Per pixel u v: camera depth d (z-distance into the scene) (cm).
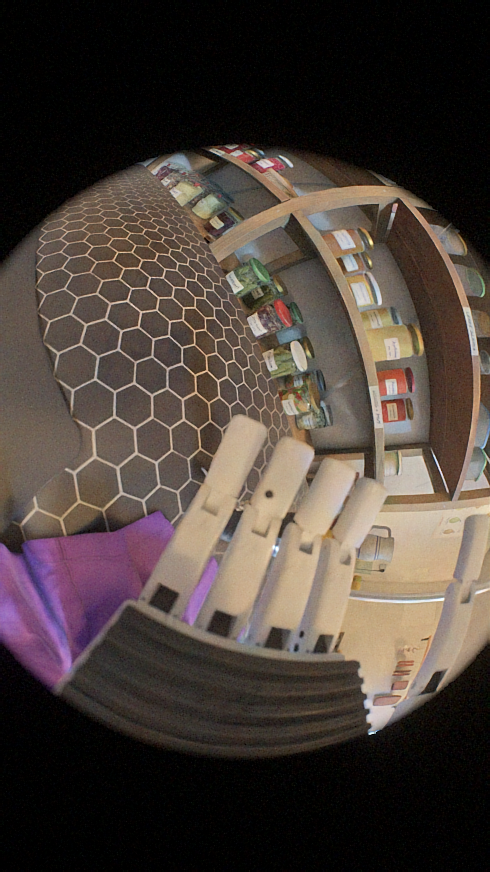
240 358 25.6
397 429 63.6
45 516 7.3
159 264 13.7
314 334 60.9
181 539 5.6
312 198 10.0
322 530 6.5
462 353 17.6
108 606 8.3
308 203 11.6
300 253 38.1
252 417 27.0
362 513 6.3
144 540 13.1
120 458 12.5
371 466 64.9
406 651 48.0
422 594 21.3
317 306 53.2
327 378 69.1
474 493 27.0
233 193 23.4
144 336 13.9
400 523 86.9
